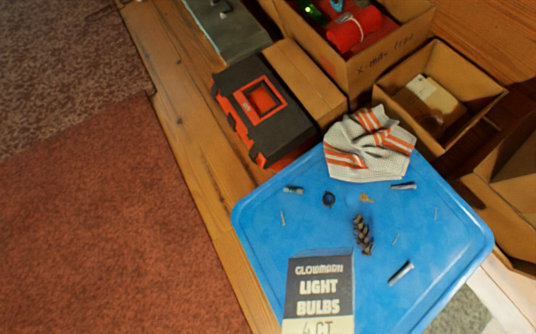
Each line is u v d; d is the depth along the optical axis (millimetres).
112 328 662
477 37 772
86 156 902
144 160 892
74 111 996
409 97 872
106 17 1271
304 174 566
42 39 1198
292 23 837
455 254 485
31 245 761
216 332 657
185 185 847
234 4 967
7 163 884
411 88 891
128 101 1010
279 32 1135
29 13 1292
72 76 1084
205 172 875
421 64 853
